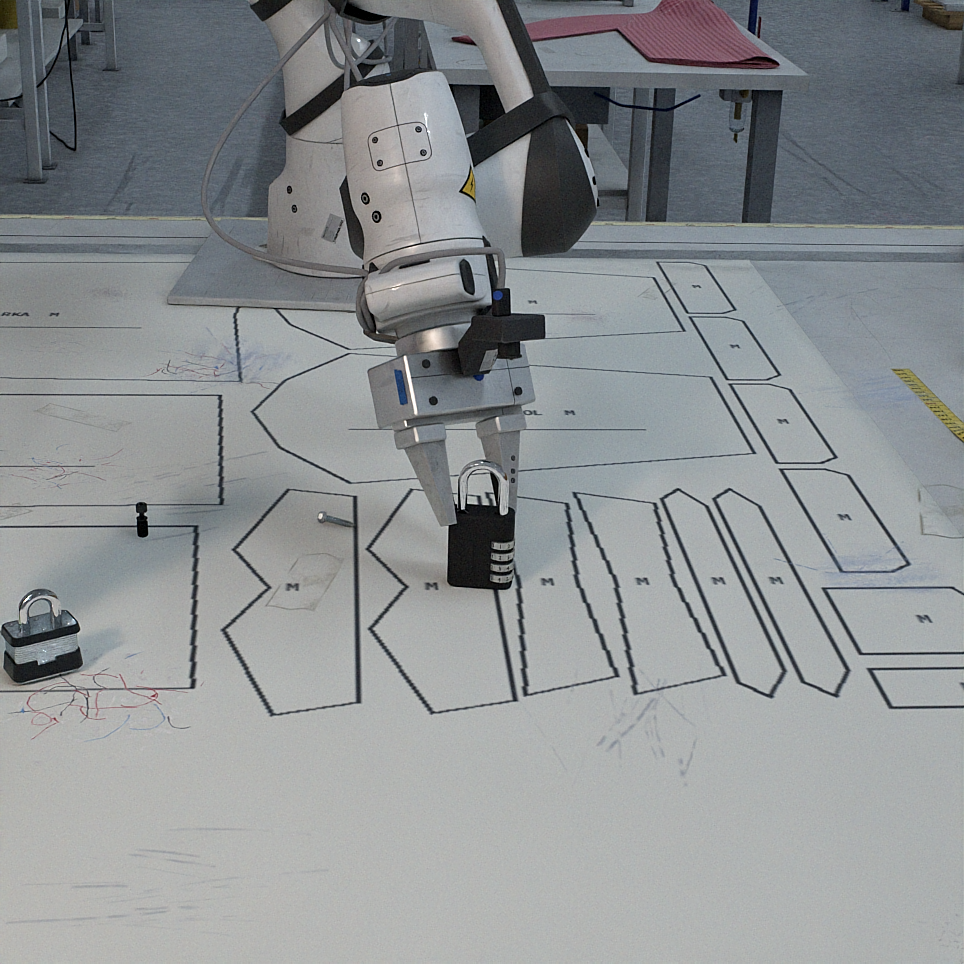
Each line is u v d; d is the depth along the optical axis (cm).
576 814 96.1
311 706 105.8
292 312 177.5
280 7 176.7
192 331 170.9
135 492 134.5
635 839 94.1
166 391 155.2
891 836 95.1
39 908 86.9
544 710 106.3
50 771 98.3
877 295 189.9
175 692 106.8
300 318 175.8
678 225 214.6
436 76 120.4
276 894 88.6
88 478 136.7
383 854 92.1
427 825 94.7
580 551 127.3
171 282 185.7
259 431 147.1
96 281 185.2
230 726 103.4
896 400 159.3
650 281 191.9
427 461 117.6
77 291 181.7
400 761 100.5
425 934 86.0
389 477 138.9
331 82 179.4
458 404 118.0
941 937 87.1
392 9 134.8
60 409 150.3
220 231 127.6
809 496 138.1
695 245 206.4
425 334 118.1
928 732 105.4
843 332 177.4
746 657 113.3
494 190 125.7
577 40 383.5
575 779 99.3
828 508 136.0
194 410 151.1
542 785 98.6
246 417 150.0
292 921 86.6
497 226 126.7
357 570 123.2
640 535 130.2
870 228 216.5
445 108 119.6
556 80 348.1
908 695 109.4
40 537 126.5
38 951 83.9
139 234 202.9
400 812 95.7
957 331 178.9
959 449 148.5
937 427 153.2
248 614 116.6
